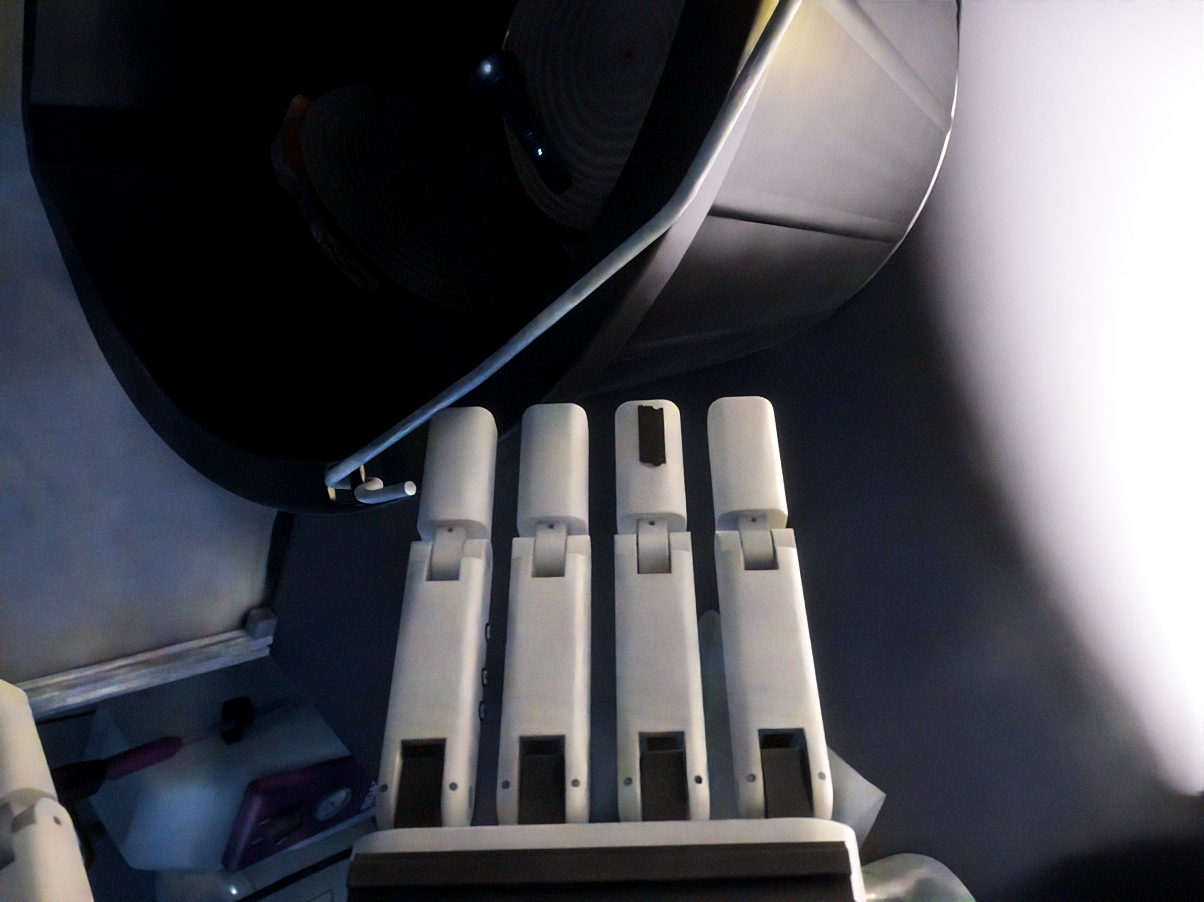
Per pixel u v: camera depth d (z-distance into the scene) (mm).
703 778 148
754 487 181
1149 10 355
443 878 130
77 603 652
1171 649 368
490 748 618
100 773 1144
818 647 464
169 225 369
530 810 147
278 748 1379
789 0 163
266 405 322
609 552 542
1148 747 376
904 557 433
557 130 403
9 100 452
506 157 423
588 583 173
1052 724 398
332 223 358
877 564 441
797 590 168
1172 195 356
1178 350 359
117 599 675
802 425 459
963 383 410
